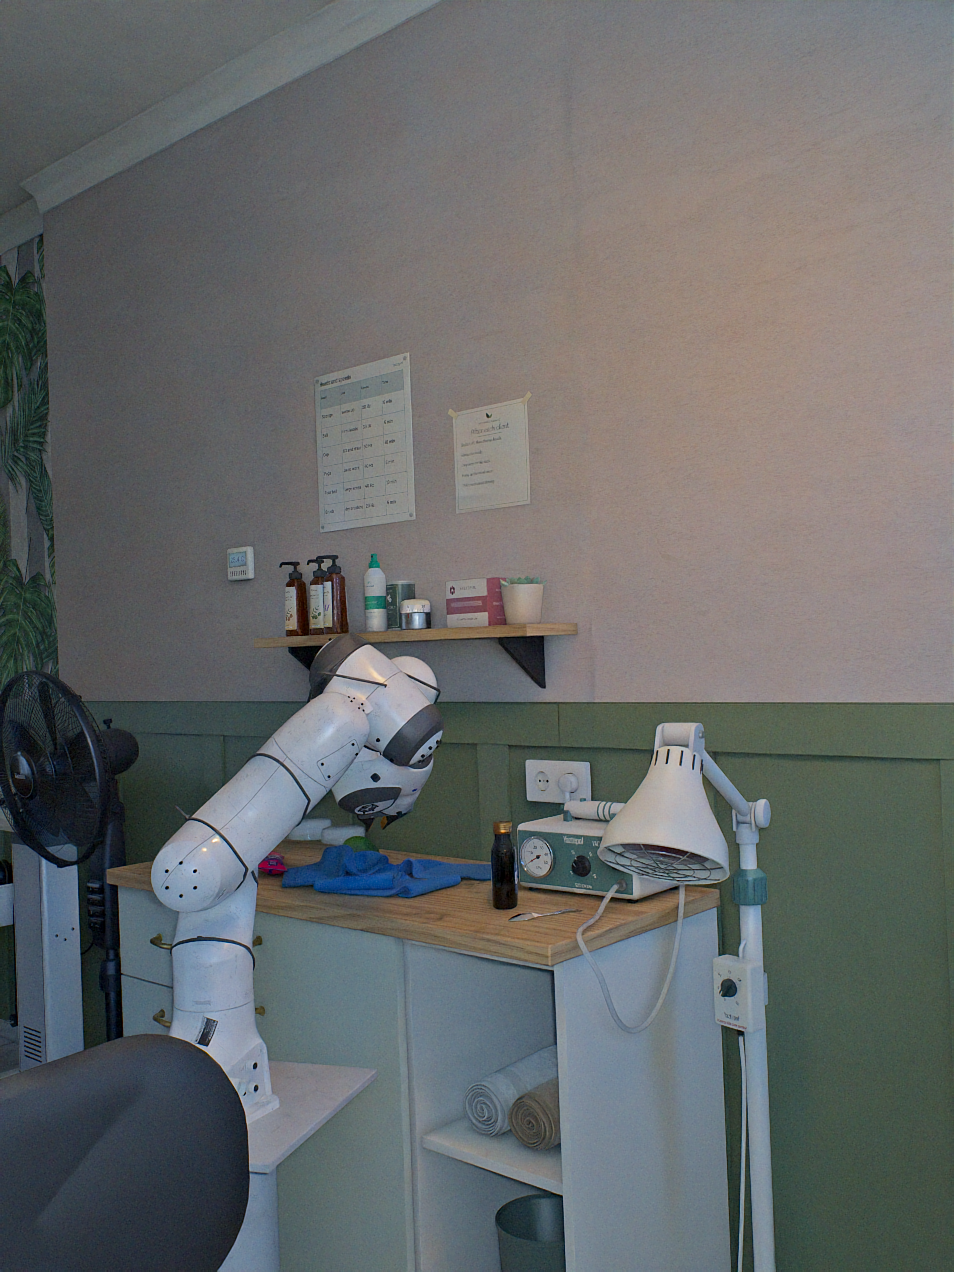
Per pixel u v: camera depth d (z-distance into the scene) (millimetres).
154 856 3300
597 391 2281
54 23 2693
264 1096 1671
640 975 1913
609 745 2267
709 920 2070
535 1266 1903
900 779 1906
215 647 3096
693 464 2145
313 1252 2129
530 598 2254
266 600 2955
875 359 1920
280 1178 2186
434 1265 2002
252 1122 1607
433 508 2572
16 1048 3898
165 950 2416
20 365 3906
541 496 2376
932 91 1851
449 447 2538
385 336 2660
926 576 1872
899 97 1886
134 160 3281
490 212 2450
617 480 2255
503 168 2425
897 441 1898
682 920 2008
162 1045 809
